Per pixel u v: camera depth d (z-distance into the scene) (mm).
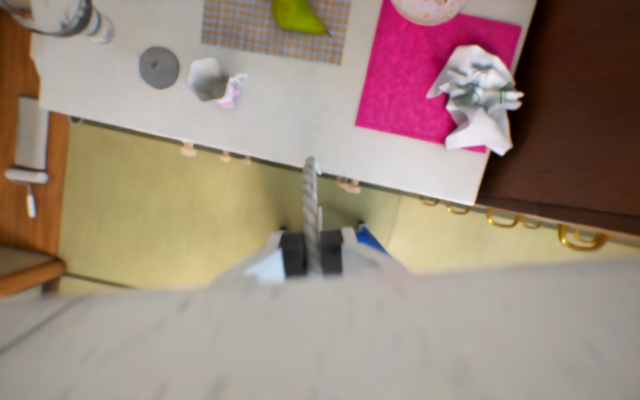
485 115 387
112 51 416
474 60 387
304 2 362
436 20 380
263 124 427
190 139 432
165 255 1272
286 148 431
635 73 258
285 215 1236
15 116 1198
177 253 1270
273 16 374
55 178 1232
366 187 1211
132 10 408
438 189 436
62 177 1231
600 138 277
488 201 437
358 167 433
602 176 267
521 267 51
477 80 388
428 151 428
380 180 435
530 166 362
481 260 1247
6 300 53
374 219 1230
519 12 398
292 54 411
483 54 375
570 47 340
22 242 1277
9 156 1223
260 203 1230
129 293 52
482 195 473
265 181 1216
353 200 1220
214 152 1203
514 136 406
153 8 407
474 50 373
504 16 399
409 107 415
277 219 1239
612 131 267
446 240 1237
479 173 431
